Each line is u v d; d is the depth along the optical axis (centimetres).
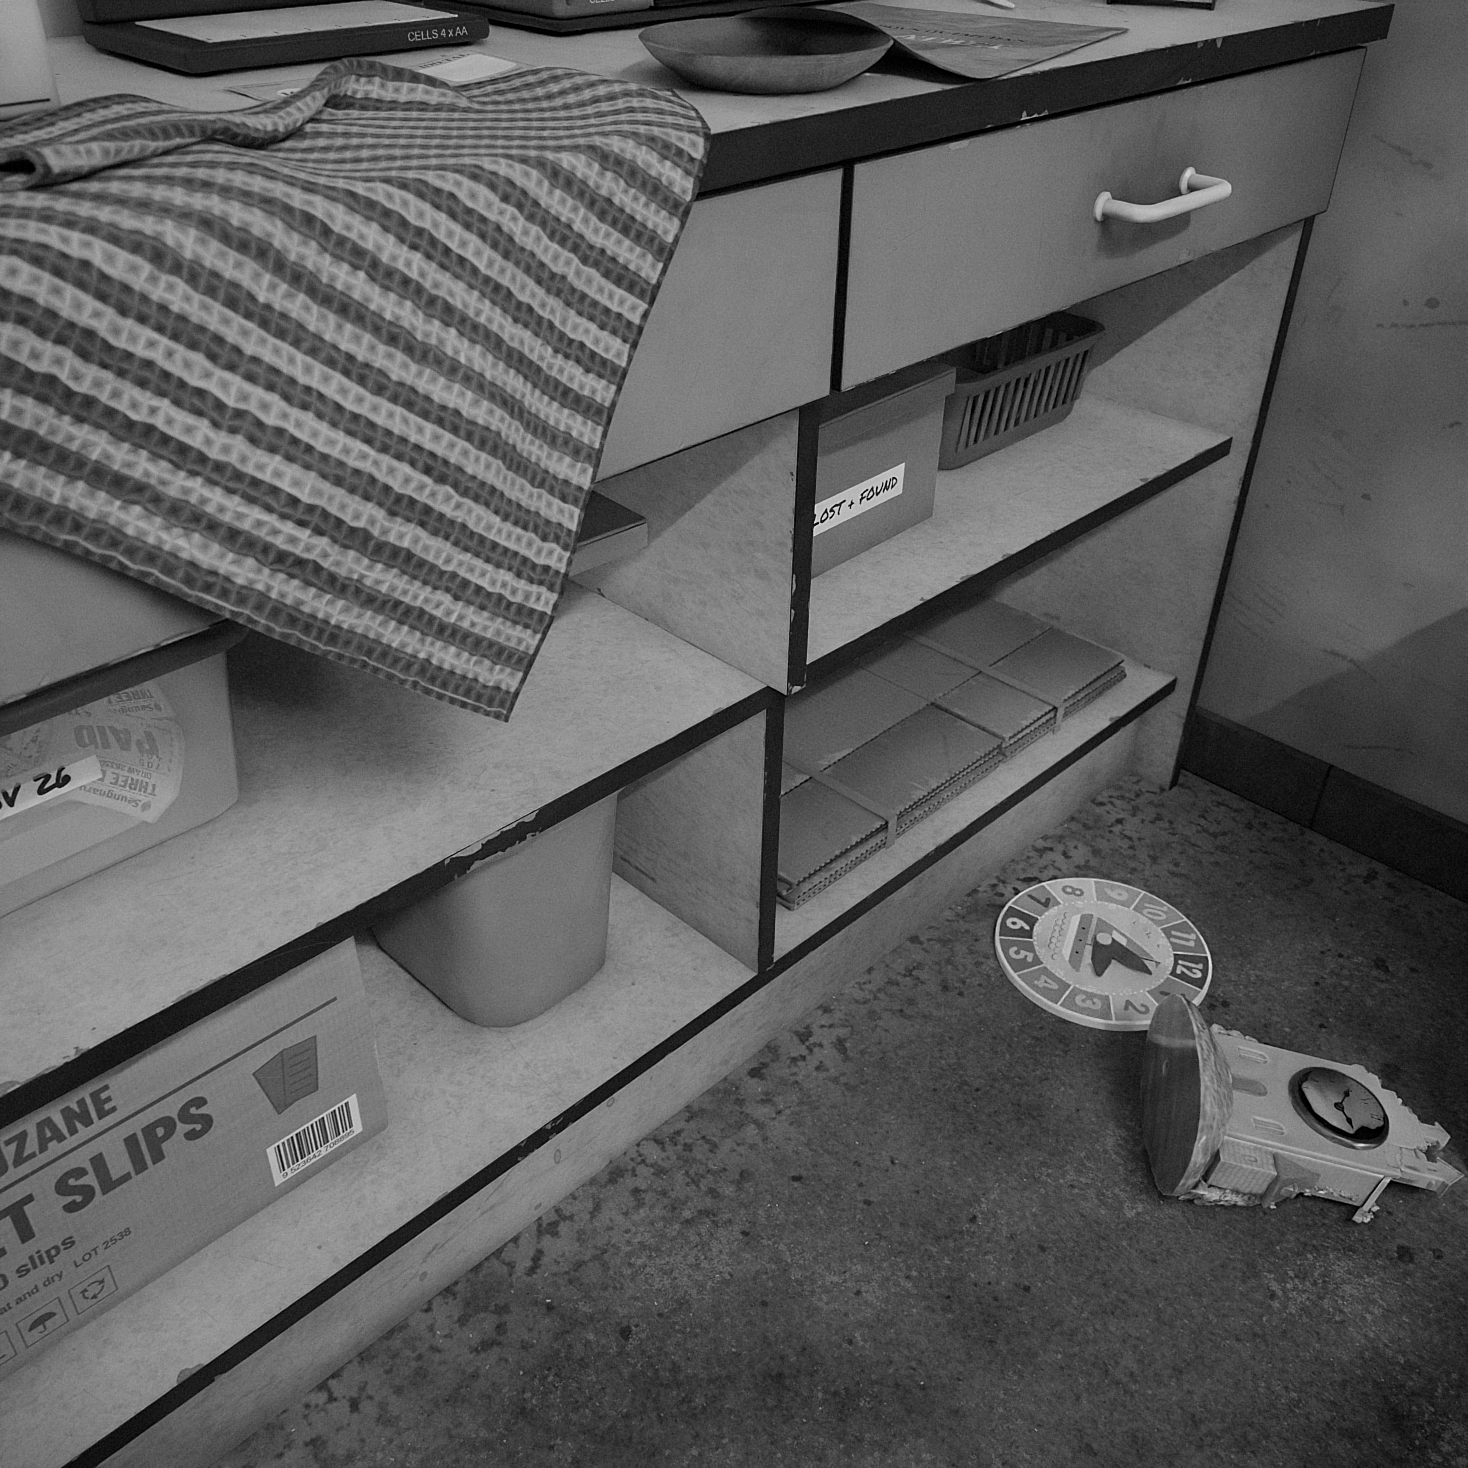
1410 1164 106.6
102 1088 77.7
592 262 62.7
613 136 62.5
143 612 55.6
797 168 70.9
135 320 49.2
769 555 89.6
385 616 58.9
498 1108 98.7
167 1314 85.2
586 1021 105.8
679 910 114.8
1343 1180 106.8
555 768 86.7
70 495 50.2
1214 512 137.5
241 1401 91.1
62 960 72.0
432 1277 100.8
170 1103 81.7
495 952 99.0
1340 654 140.2
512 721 90.9
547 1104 99.1
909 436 109.7
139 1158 81.6
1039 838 147.4
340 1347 96.3
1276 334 126.0
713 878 109.3
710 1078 118.0
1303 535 138.0
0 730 67.7
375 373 55.3
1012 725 134.4
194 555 53.2
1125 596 148.8
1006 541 113.7
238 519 53.2
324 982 86.7
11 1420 79.5
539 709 92.1
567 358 63.3
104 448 50.3
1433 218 118.4
